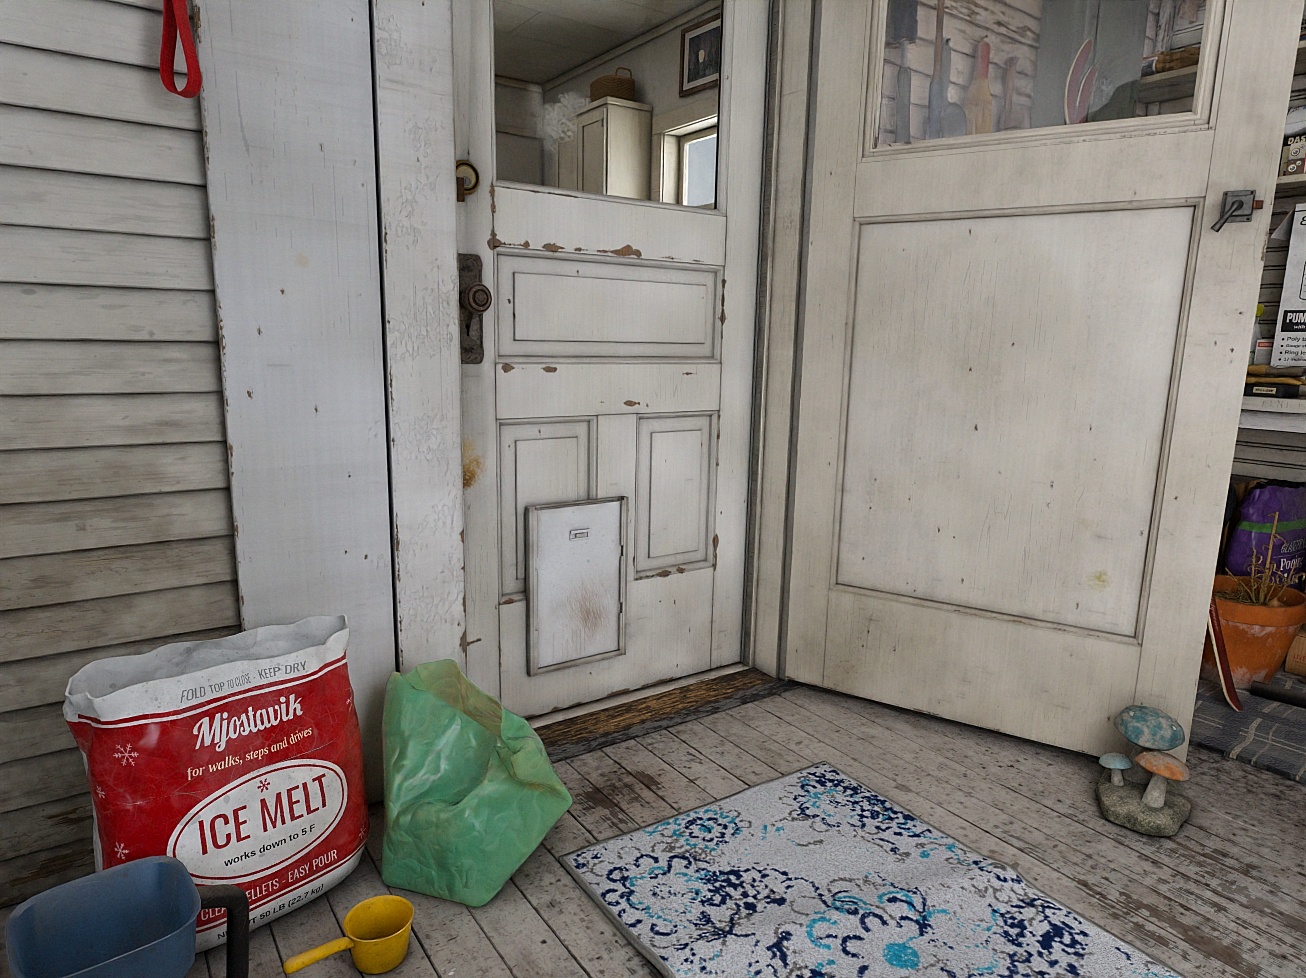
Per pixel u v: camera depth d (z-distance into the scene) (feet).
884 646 6.176
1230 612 6.641
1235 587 7.275
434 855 4.081
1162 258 4.923
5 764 3.909
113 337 3.848
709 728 5.991
